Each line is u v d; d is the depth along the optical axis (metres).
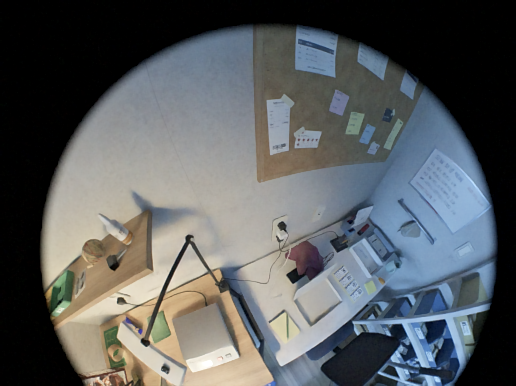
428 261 0.606
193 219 0.354
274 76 0.133
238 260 0.719
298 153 0.319
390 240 0.880
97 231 0.186
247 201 0.407
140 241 0.204
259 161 0.292
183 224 0.348
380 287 0.732
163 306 0.546
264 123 0.215
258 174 0.327
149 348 0.190
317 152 0.340
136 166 0.164
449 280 0.444
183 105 0.129
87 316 0.330
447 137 0.220
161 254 0.386
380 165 0.569
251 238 0.601
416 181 0.512
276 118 0.213
